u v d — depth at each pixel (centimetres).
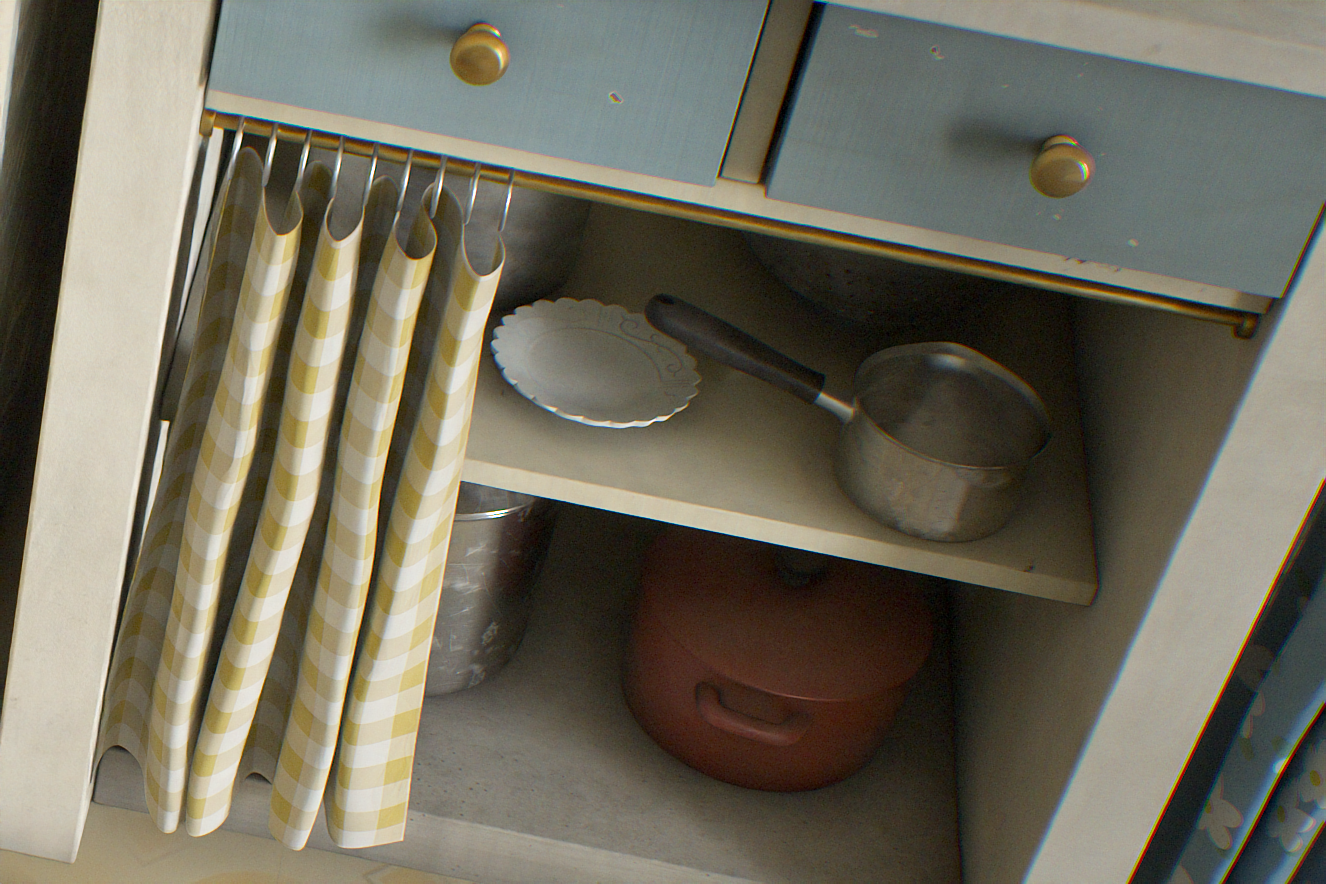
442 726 244.6
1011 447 223.1
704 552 243.9
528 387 222.4
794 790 242.6
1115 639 210.0
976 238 189.0
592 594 258.5
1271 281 187.3
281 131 196.8
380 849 240.2
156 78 192.3
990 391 223.3
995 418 223.9
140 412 208.8
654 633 240.6
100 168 197.2
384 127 193.4
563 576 259.9
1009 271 194.2
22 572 219.7
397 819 231.2
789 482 221.3
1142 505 210.2
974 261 194.4
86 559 217.8
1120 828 216.9
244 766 236.1
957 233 189.0
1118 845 217.9
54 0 213.0
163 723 224.5
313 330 200.4
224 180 201.7
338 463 209.3
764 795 242.9
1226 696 217.5
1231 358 196.8
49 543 217.4
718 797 242.2
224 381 206.7
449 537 215.7
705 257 241.1
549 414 224.0
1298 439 194.4
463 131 190.5
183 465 220.2
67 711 227.2
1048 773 220.1
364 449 205.8
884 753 248.1
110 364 206.8
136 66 192.0
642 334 229.3
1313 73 175.6
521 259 229.3
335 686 219.5
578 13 184.1
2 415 236.9
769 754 239.3
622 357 228.2
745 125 189.0
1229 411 194.9
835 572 242.9
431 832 238.2
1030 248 188.7
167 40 190.5
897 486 216.3
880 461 216.4
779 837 239.6
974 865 235.9
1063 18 176.1
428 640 221.0
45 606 221.2
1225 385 196.8
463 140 193.0
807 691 235.1
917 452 213.6
